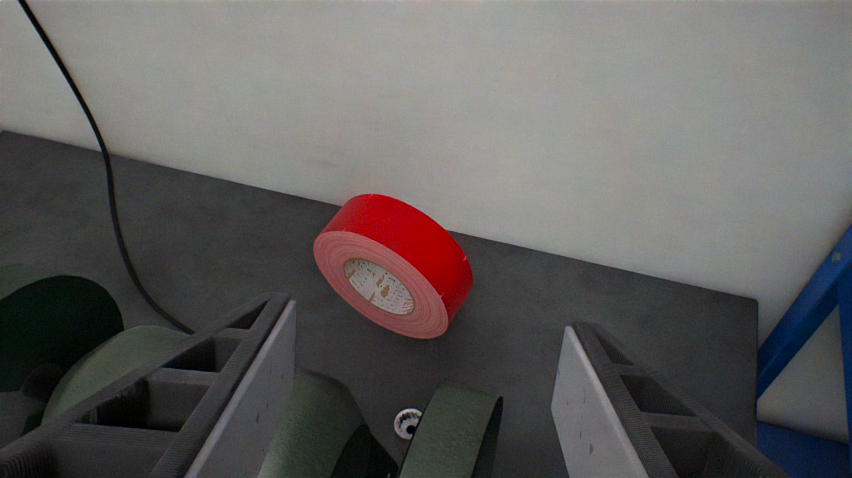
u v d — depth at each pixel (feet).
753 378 2.000
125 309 2.283
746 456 0.228
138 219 2.553
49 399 1.380
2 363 1.427
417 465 1.107
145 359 1.352
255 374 0.260
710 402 1.958
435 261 1.824
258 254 2.410
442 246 1.849
